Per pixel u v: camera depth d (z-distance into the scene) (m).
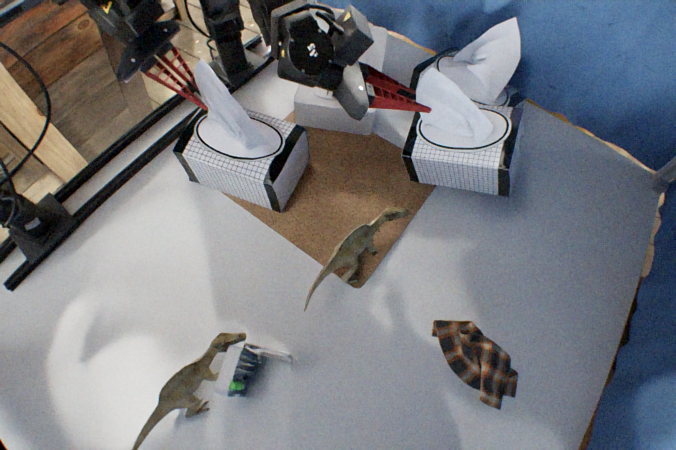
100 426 0.540
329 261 0.590
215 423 0.554
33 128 1.341
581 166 0.814
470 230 0.728
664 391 0.434
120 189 0.760
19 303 0.632
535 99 0.903
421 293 0.664
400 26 1.004
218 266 0.682
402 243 0.712
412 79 0.819
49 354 0.590
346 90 0.475
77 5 1.225
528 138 0.849
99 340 0.608
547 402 0.574
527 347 0.619
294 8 0.400
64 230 0.681
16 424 0.524
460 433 0.553
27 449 0.505
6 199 0.553
